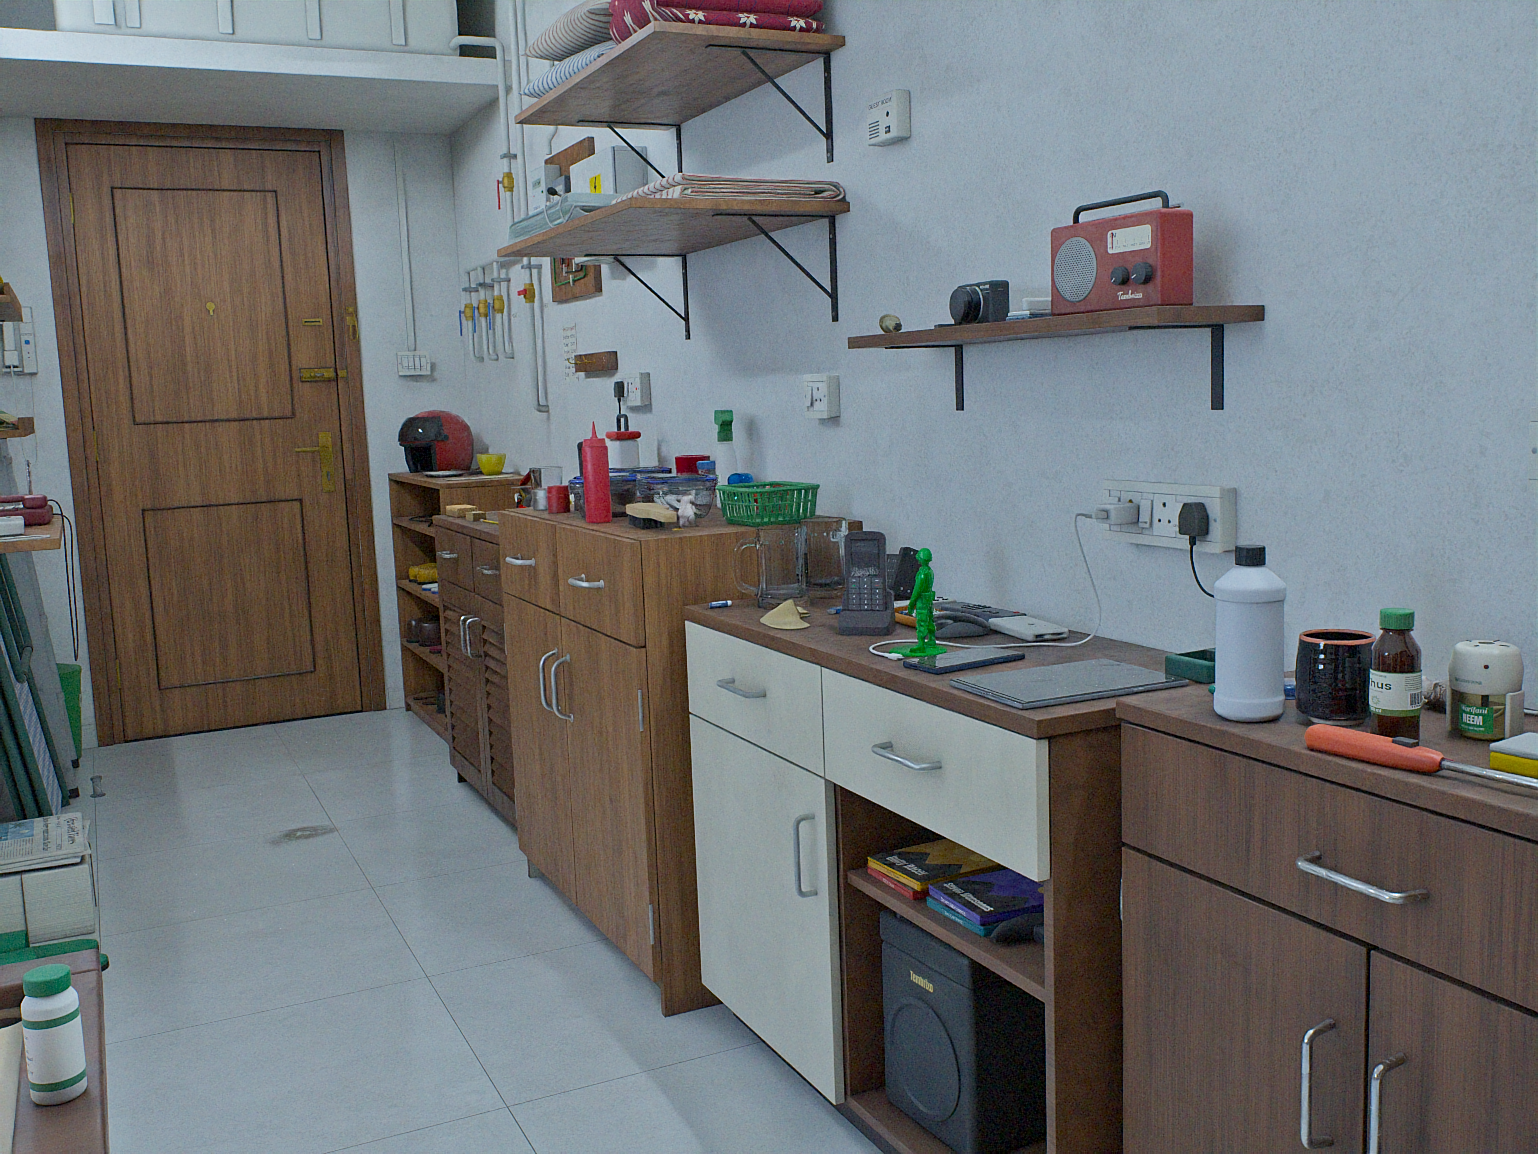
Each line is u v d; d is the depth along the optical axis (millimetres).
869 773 1957
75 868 3152
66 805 4204
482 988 2806
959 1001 1926
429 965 2930
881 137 2468
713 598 2598
